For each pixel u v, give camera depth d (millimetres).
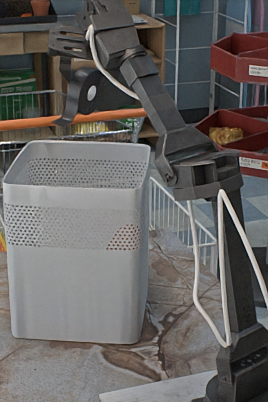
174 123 1210
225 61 3187
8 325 1577
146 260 1602
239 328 1181
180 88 5742
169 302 1663
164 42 5036
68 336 1520
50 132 5007
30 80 5160
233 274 1166
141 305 1528
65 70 1381
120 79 5568
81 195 1404
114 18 1237
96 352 1493
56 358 1474
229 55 3143
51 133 4989
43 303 1497
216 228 1163
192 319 1602
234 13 5473
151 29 5187
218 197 1128
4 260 1833
